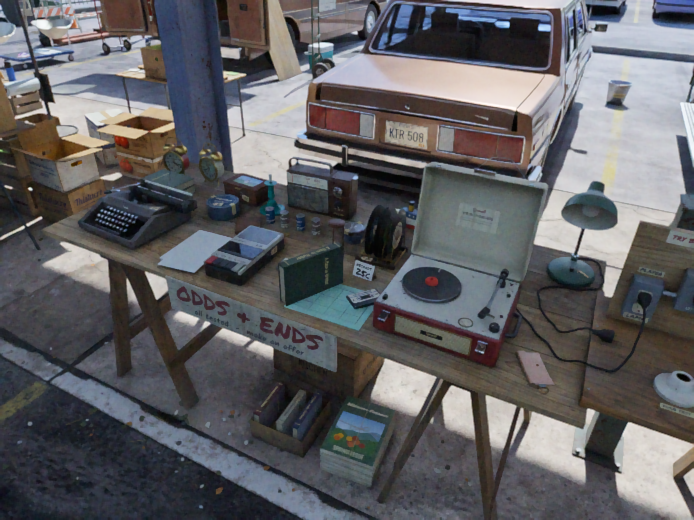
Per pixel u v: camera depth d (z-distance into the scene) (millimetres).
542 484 1823
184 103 2490
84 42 9664
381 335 1367
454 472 1863
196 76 2546
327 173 1900
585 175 4322
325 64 7323
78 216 1928
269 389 2198
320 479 1831
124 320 2065
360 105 3441
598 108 6158
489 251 1493
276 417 2063
